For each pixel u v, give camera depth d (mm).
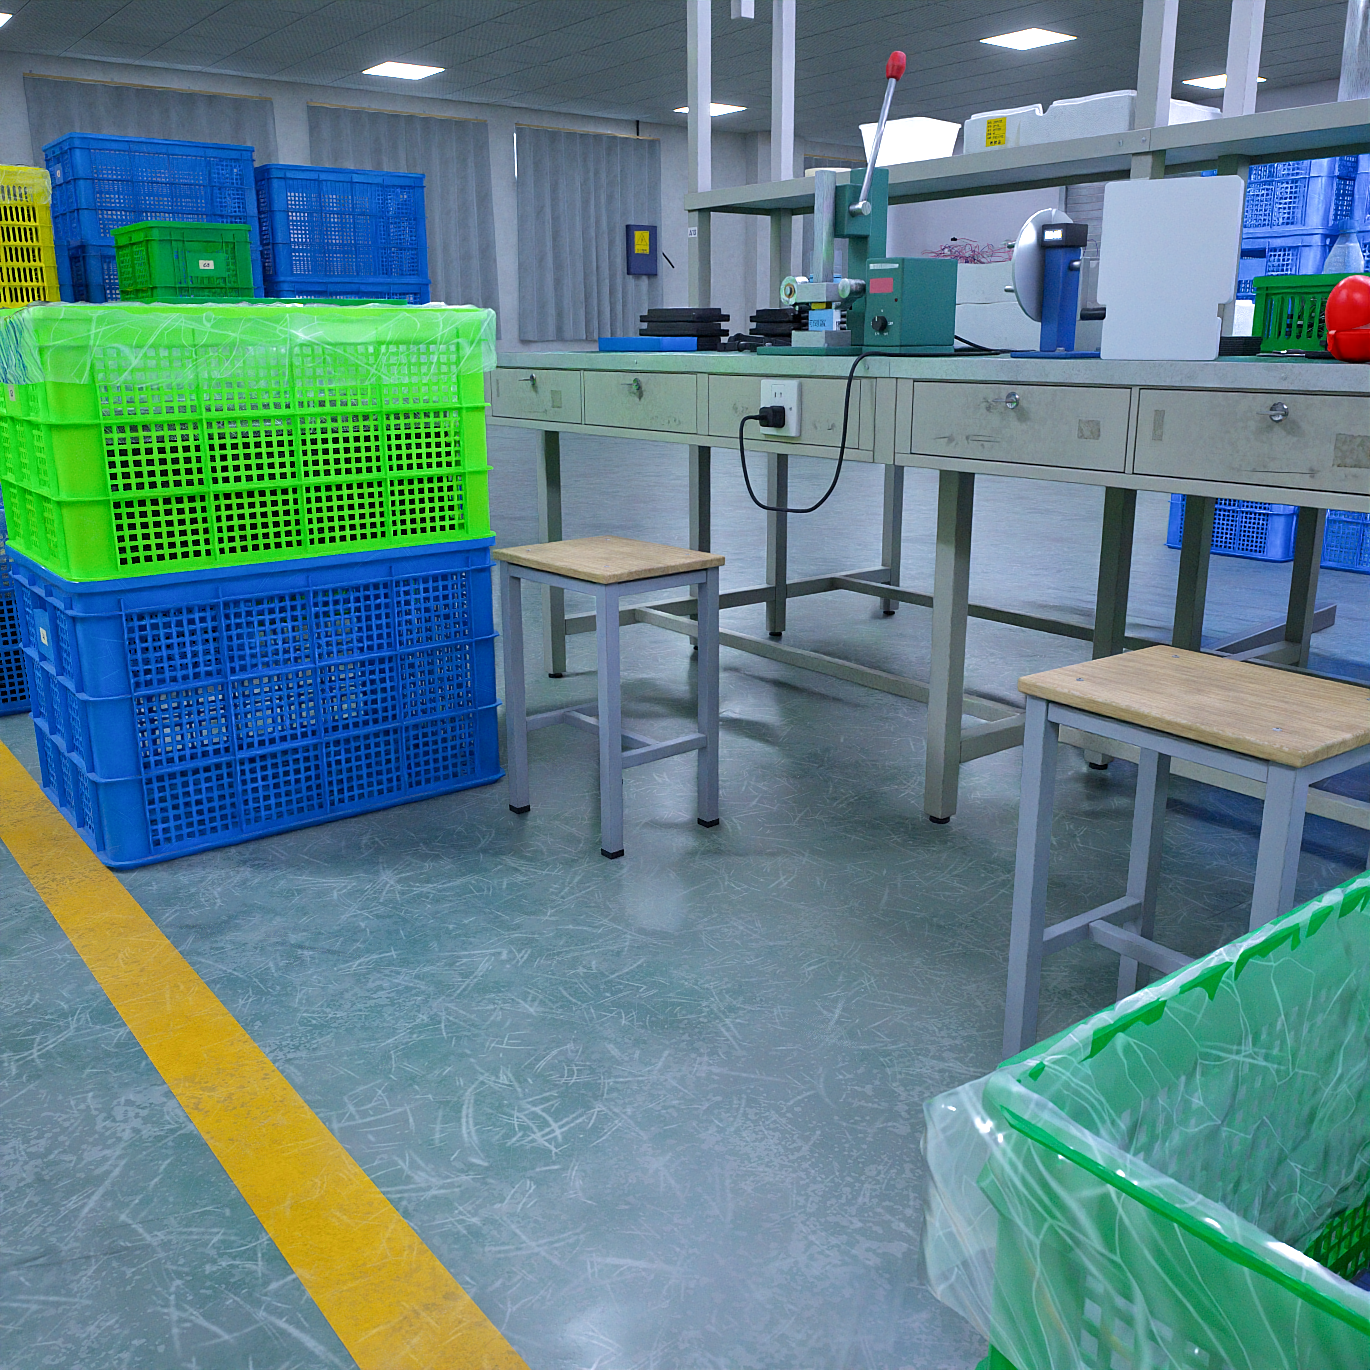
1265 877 1105
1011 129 2285
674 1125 1315
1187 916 1778
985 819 2140
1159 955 1331
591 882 1903
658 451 8989
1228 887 1870
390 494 2143
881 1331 1040
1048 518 5623
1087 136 2176
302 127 12334
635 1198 1204
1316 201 4183
